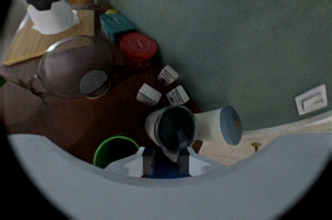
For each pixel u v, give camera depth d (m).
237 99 0.213
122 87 0.203
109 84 0.179
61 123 0.073
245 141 0.234
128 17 0.370
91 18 0.231
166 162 0.117
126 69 0.239
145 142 0.157
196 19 0.191
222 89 0.236
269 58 0.119
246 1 0.101
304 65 0.063
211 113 0.167
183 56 0.276
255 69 0.151
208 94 0.280
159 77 0.269
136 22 0.347
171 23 0.242
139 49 0.216
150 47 0.245
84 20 0.205
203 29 0.194
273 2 0.068
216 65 0.218
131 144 0.136
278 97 0.124
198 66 0.258
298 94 0.083
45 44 0.085
